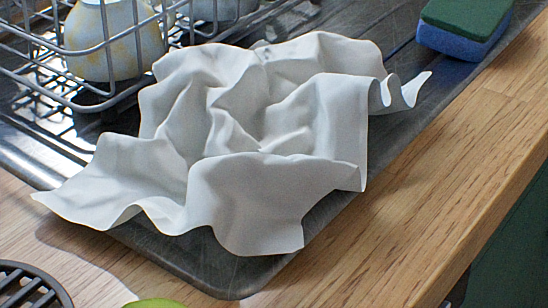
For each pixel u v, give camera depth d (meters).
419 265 0.433
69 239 0.458
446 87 0.588
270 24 0.703
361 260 0.438
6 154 0.527
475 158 0.517
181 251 0.443
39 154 0.528
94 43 0.555
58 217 0.475
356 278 0.426
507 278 0.851
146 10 0.578
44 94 0.562
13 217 0.475
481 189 0.489
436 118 0.559
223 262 0.436
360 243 0.450
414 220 0.466
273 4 0.679
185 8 0.657
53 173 0.510
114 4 0.556
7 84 0.624
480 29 0.607
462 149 0.526
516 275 0.898
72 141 0.552
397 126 0.547
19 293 0.402
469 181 0.496
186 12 0.659
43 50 0.673
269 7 0.675
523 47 0.650
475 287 0.718
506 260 0.804
